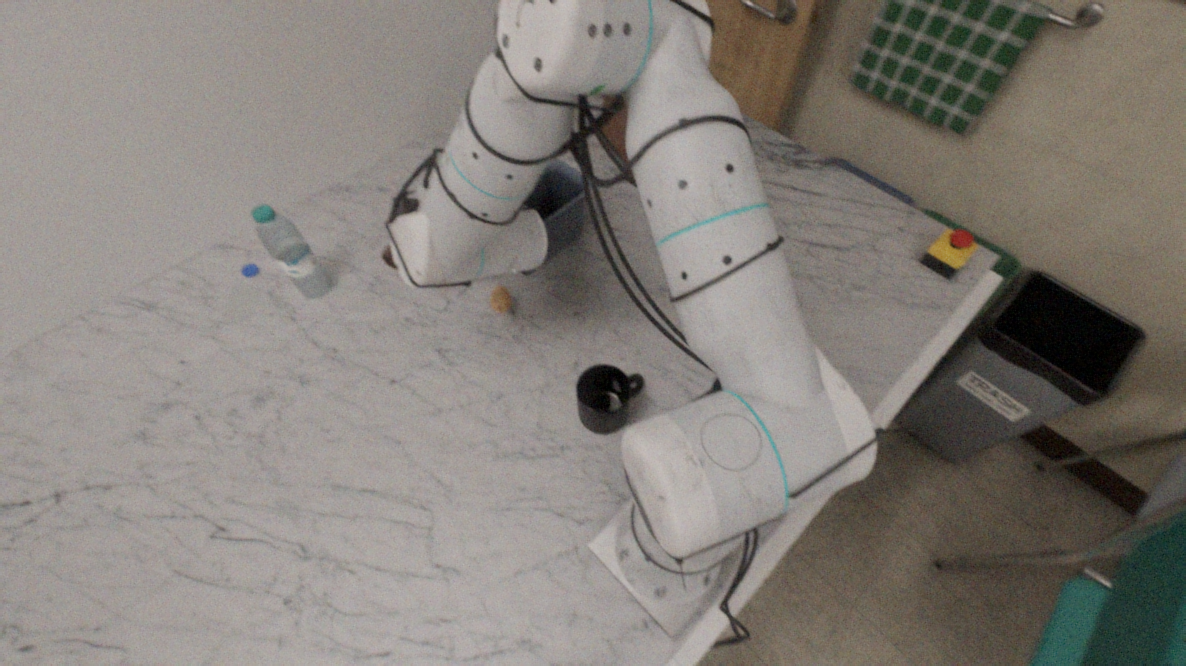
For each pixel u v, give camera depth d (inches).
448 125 52.22
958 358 57.66
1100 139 46.74
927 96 52.17
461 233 24.80
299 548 31.01
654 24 16.76
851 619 58.69
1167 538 35.85
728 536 16.87
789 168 49.21
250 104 38.93
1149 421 57.58
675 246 17.34
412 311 40.17
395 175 48.28
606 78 17.00
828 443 16.69
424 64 46.62
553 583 30.11
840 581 60.76
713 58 63.95
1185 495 49.35
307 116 42.33
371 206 46.13
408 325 39.48
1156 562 35.32
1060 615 43.99
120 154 35.32
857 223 45.49
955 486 66.79
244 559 30.67
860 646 57.31
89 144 33.87
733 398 17.66
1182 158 43.57
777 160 49.80
